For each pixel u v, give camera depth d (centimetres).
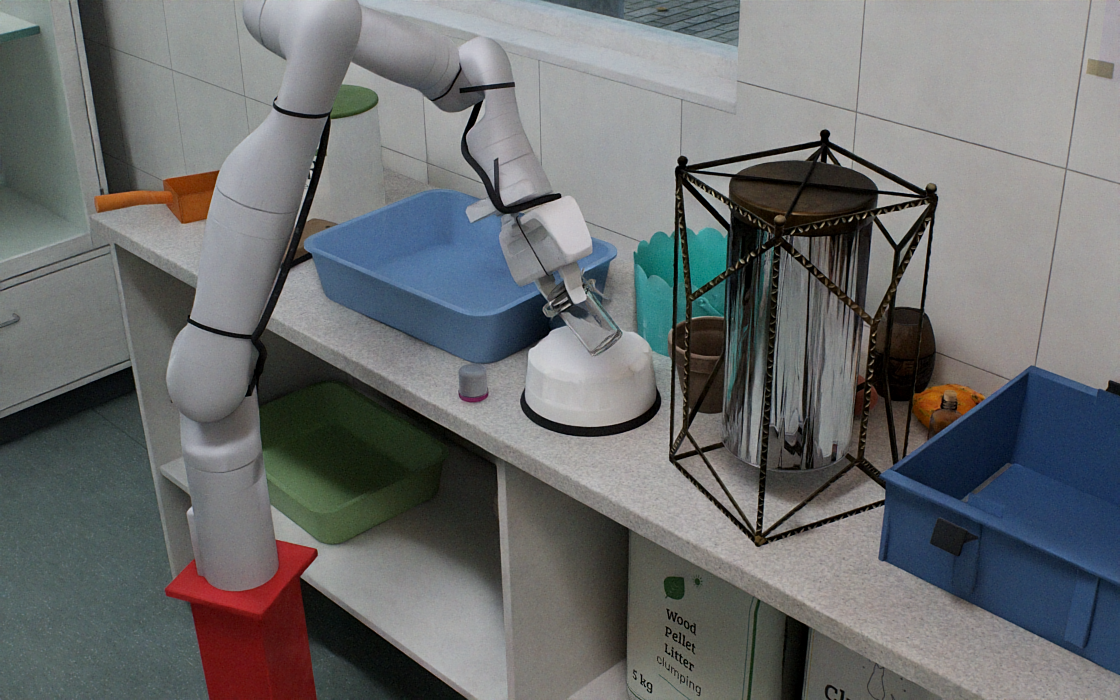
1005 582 138.9
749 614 179.3
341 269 203.3
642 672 201.9
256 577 165.7
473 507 256.0
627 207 217.7
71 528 305.7
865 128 180.2
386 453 271.5
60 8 306.4
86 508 312.7
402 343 197.9
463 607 230.1
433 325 193.7
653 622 194.9
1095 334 166.2
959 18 164.7
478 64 162.0
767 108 190.8
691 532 156.3
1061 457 161.9
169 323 260.7
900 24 170.9
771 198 144.4
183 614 278.7
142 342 257.7
